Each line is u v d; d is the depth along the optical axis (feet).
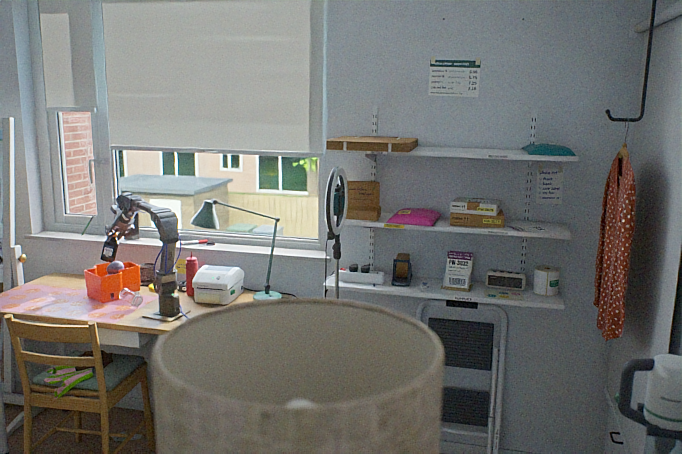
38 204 11.292
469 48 8.846
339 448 2.286
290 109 9.708
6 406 11.414
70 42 10.367
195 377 3.206
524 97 8.802
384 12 9.021
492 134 9.001
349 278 9.269
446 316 9.691
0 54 10.626
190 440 2.390
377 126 9.346
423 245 9.557
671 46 6.690
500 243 9.278
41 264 11.268
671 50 6.679
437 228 8.590
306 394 3.560
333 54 9.310
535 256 9.196
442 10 8.832
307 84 9.573
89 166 10.848
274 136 9.854
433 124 9.168
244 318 3.373
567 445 9.641
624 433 7.704
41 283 10.402
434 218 8.810
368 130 9.409
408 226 8.680
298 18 9.418
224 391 3.378
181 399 2.386
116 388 8.931
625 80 8.460
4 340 10.537
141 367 9.607
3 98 10.780
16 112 10.774
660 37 7.197
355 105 9.382
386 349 3.332
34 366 11.755
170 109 10.177
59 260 11.161
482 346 9.465
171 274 8.836
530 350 9.486
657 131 7.051
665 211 6.500
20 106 10.733
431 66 9.011
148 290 10.118
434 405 2.593
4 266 10.421
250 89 9.800
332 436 2.269
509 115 8.896
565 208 8.965
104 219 11.161
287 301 3.410
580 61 8.544
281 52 9.575
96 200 11.182
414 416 2.452
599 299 8.069
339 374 3.507
